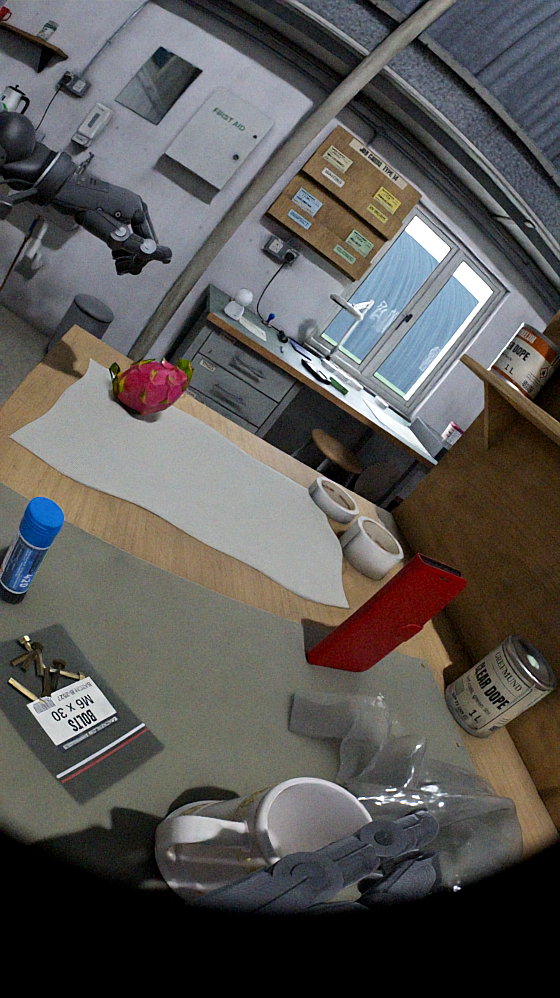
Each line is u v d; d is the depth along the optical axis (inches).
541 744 17.58
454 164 92.67
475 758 16.48
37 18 67.94
